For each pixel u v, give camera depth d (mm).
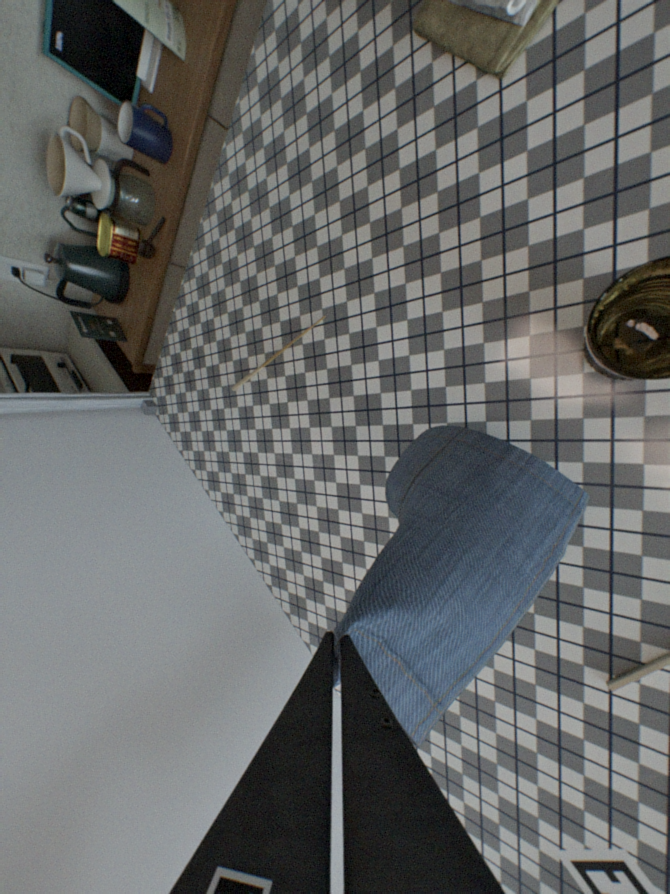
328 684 122
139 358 1030
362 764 92
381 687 153
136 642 497
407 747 97
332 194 472
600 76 298
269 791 85
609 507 334
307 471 571
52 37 706
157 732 440
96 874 343
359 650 154
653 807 346
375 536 506
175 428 810
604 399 325
